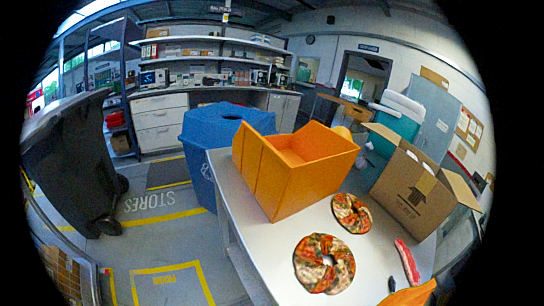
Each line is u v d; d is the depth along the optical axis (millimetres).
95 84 2688
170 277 629
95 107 545
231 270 784
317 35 2390
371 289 114
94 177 551
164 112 1390
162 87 1327
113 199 838
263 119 769
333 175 237
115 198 865
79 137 390
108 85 888
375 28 1202
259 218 233
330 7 1722
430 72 603
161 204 1113
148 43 1163
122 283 419
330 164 202
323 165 191
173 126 1571
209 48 1718
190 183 1409
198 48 1642
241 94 2404
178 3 1936
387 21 905
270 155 196
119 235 715
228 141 661
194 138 752
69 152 294
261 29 4163
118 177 959
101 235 617
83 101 332
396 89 1400
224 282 701
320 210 261
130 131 1260
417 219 177
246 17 3569
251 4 2201
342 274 139
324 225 230
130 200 1033
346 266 150
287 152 430
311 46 2669
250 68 2224
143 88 1268
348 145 269
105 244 580
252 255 176
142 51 1087
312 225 230
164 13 2296
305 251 177
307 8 2229
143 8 1483
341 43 1986
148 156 1637
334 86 2525
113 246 611
